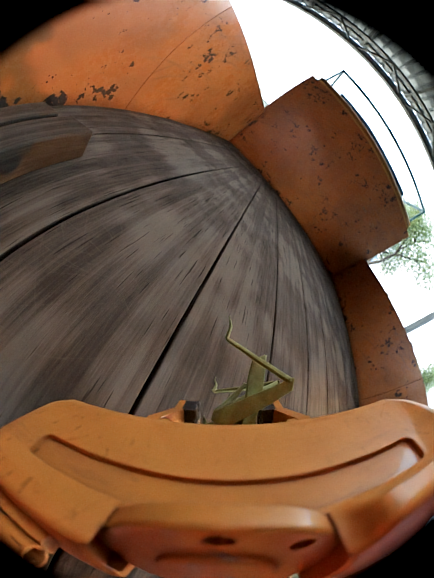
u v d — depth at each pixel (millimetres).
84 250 172
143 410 149
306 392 378
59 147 150
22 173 128
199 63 333
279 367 334
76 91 202
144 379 164
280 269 573
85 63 136
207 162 595
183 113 640
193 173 458
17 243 120
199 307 255
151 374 180
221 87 562
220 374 230
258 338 322
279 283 511
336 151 1244
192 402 121
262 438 61
